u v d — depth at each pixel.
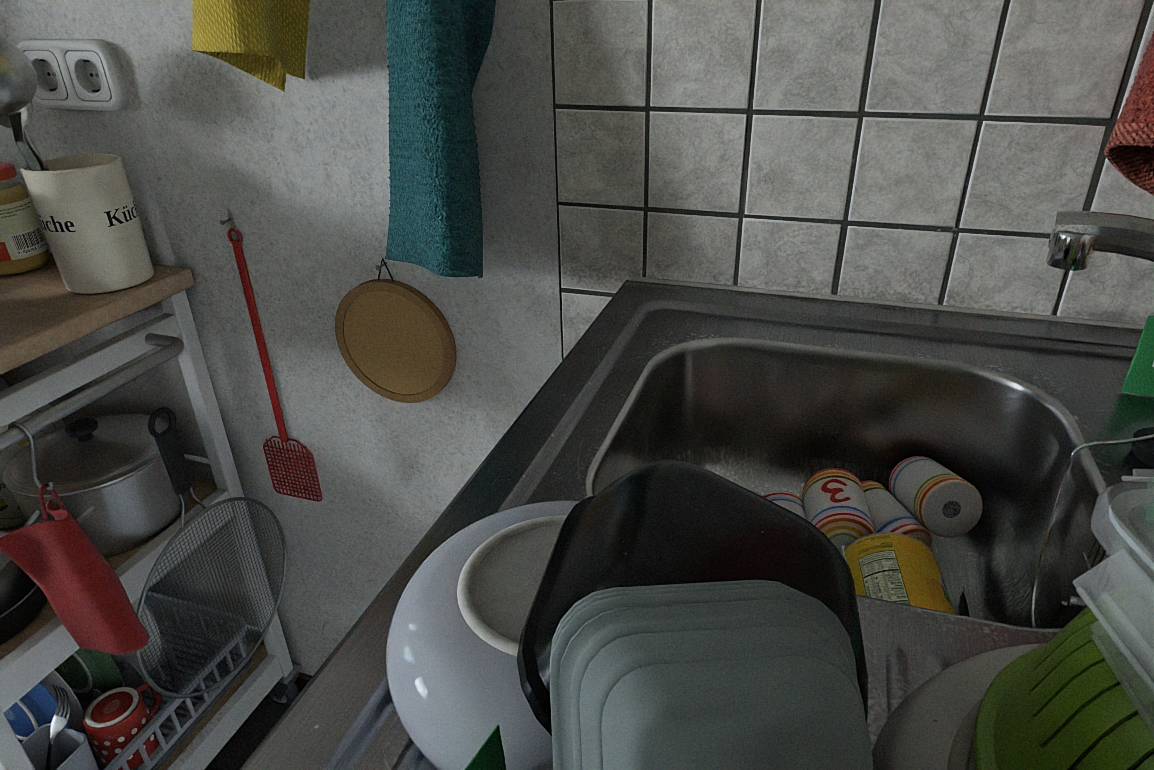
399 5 0.696
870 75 0.668
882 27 0.649
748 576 0.297
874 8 0.645
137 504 1.029
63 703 1.111
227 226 0.975
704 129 0.733
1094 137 0.637
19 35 0.941
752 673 0.199
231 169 0.932
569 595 0.293
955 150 0.673
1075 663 0.264
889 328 0.712
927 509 0.606
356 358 0.994
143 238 0.959
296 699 0.346
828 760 0.185
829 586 0.314
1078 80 0.622
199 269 1.025
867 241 0.734
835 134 0.699
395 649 0.322
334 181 0.893
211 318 1.060
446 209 0.726
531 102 0.775
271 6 0.785
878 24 0.649
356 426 1.067
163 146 0.949
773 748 0.185
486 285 0.892
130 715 1.101
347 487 1.131
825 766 0.185
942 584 0.535
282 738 0.328
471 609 0.320
